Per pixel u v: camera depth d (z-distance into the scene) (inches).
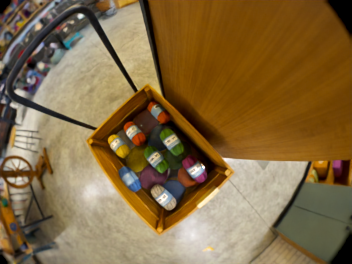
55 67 49.17
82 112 36.59
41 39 2.91
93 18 5.05
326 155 2.70
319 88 2.05
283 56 3.08
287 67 3.30
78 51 48.73
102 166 15.67
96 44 47.45
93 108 36.46
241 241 22.96
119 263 22.72
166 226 13.83
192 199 16.68
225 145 18.69
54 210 28.02
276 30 2.35
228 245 23.20
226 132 15.25
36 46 2.95
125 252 24.38
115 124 20.01
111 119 17.90
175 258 23.41
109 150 21.98
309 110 3.29
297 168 26.27
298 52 2.15
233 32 4.48
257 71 5.34
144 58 40.00
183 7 4.99
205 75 10.23
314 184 16.14
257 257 18.94
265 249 19.64
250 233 23.34
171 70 14.79
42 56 39.47
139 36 44.65
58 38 39.79
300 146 5.07
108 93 37.31
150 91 18.70
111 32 49.34
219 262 21.33
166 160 18.21
